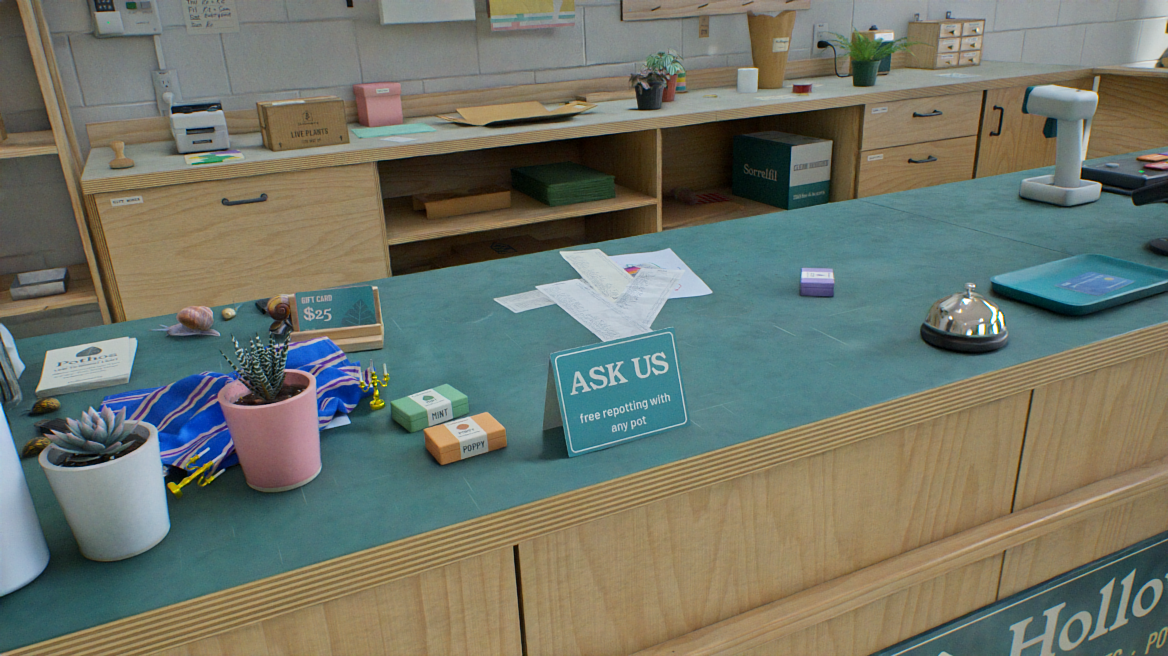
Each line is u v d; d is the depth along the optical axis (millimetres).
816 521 864
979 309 899
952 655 1037
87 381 913
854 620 944
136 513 619
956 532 969
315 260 2394
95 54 2519
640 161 2860
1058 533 1058
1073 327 955
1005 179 1649
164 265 2236
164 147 2522
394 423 810
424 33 2884
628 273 1200
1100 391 996
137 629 575
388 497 690
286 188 2300
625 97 3128
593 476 706
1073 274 1104
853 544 900
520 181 2970
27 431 829
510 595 732
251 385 692
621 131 2645
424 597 695
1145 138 3330
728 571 834
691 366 902
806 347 935
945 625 1013
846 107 3074
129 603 581
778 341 955
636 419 758
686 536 795
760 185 3271
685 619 831
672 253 1274
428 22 2878
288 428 683
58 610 577
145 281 2230
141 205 2168
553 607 756
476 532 663
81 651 564
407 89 2921
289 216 2327
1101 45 4241
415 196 2754
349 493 698
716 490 792
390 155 2375
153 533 636
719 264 1228
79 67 2513
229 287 2322
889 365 883
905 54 3727
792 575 876
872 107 3033
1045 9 4010
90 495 597
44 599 589
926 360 890
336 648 676
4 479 575
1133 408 1036
